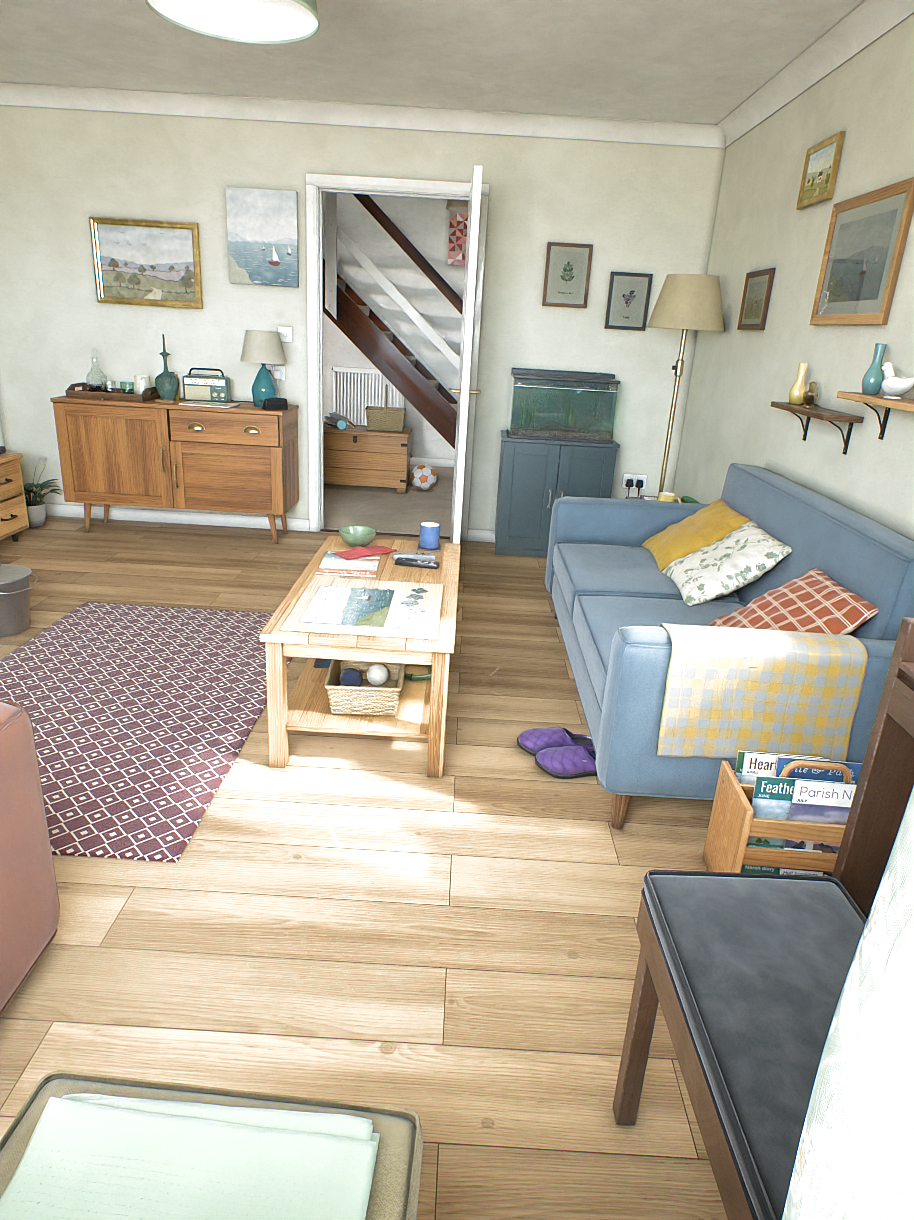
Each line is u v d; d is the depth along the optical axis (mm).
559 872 1979
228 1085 1382
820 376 2899
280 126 4228
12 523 4284
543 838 2107
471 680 3024
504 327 4559
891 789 1611
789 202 3291
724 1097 863
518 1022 1543
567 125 4174
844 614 2129
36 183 4351
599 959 1711
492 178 4292
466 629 3531
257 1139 902
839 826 1768
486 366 4637
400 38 3138
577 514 3471
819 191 2977
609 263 4428
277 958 1662
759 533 2829
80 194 4365
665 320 3907
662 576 3034
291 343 4616
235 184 4331
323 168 4294
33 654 3010
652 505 3478
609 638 2404
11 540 4435
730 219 4058
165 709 2656
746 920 1114
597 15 2796
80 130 4256
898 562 2015
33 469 4914
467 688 2955
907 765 1590
